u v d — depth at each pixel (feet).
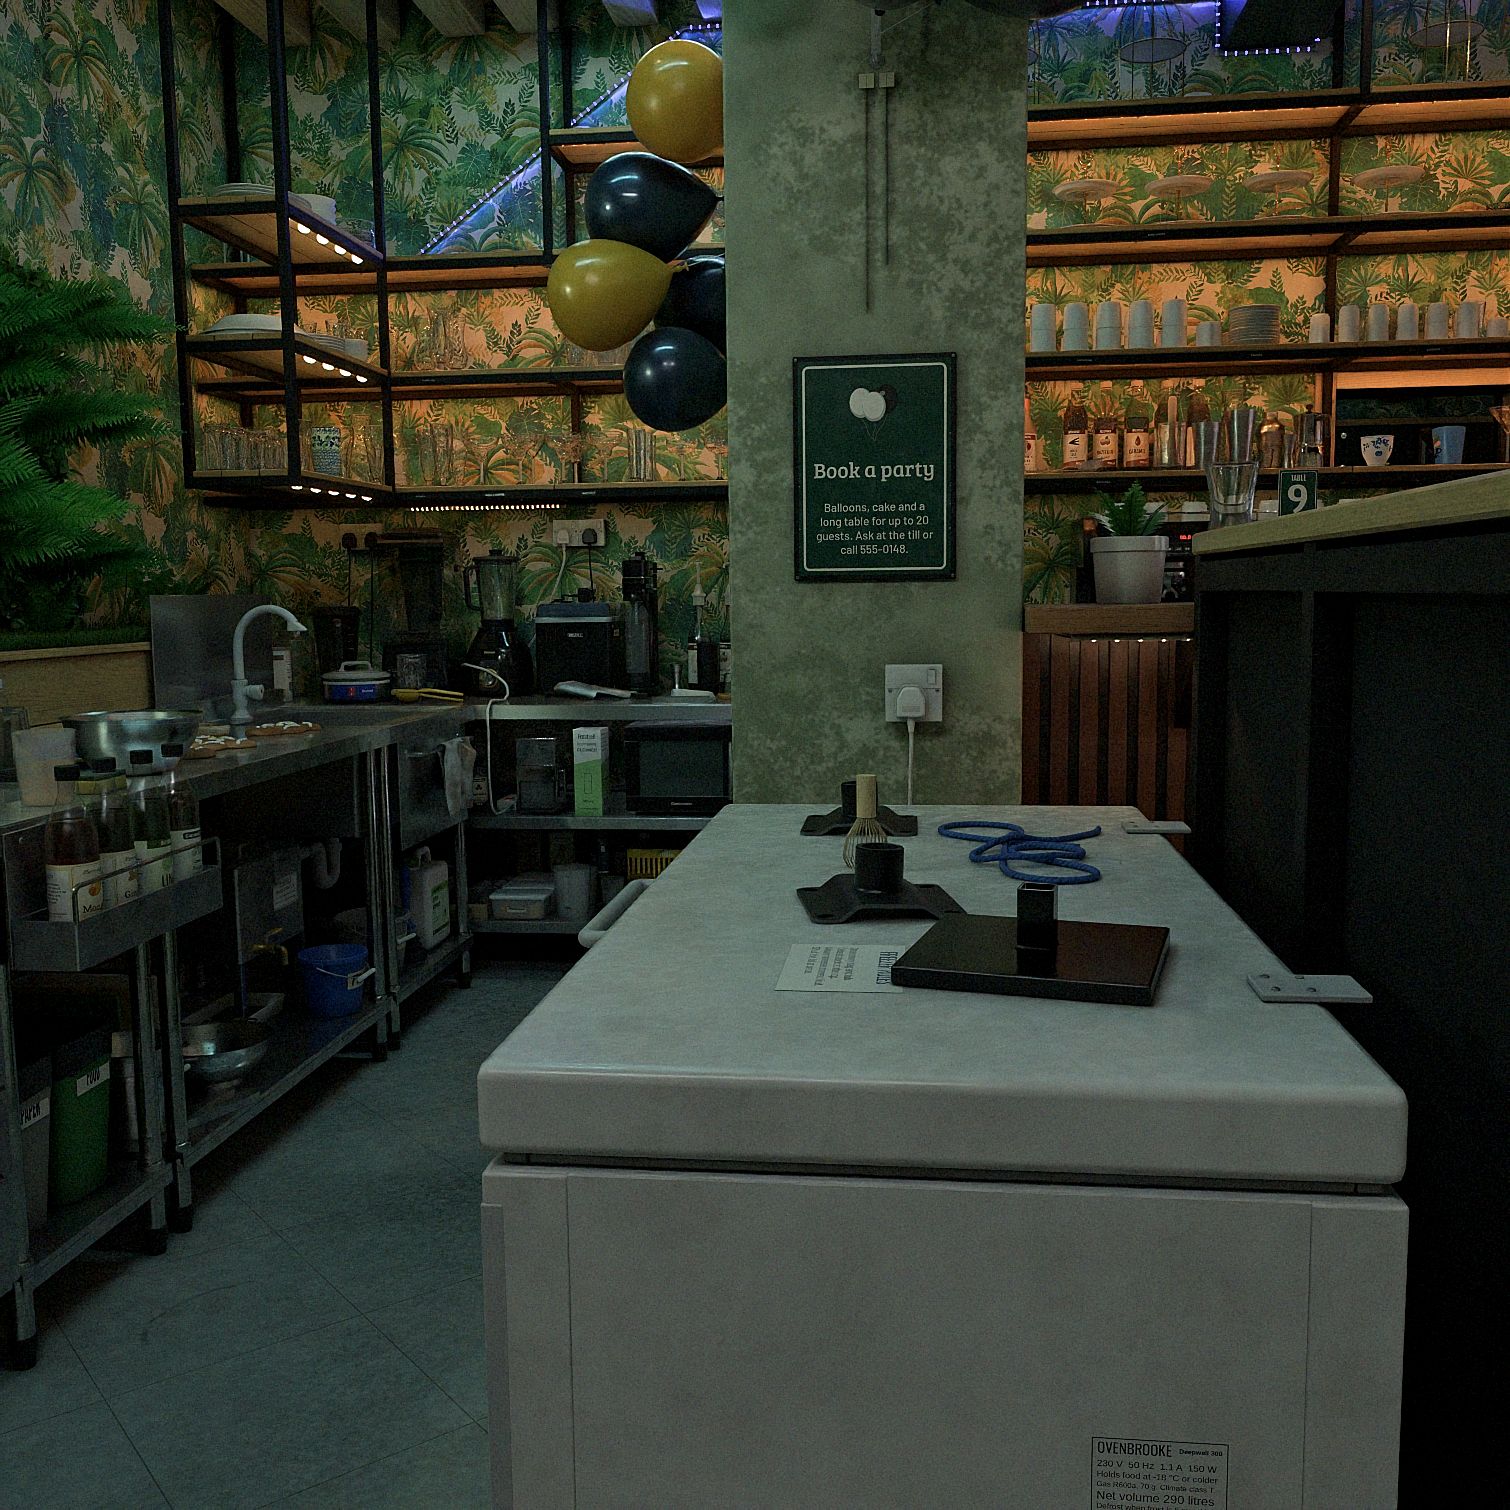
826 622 7.322
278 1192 9.432
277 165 12.313
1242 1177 3.008
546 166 14.369
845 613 7.305
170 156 12.415
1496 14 14.166
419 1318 7.768
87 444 13.147
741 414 7.254
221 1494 6.266
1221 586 6.094
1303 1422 3.042
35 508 10.987
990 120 6.952
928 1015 3.500
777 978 3.850
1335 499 14.861
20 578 11.905
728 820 6.507
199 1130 9.114
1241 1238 3.013
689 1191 3.147
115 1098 8.873
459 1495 6.238
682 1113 3.129
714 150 8.034
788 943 4.230
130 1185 8.274
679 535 15.716
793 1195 3.120
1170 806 7.659
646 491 14.619
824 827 6.134
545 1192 3.188
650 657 15.211
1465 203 14.394
